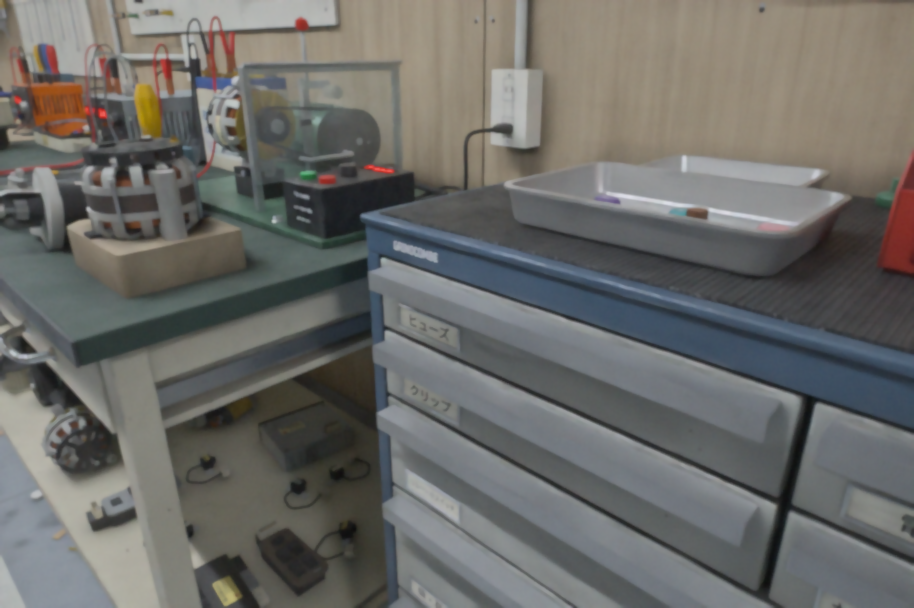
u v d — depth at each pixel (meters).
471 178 1.175
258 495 1.368
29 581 1.400
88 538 1.249
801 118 0.765
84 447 1.399
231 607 1.057
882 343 0.368
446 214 0.654
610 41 0.910
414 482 0.744
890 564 0.389
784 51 0.758
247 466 1.463
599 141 0.966
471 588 0.723
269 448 1.509
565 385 0.536
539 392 0.561
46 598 1.357
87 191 0.729
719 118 0.833
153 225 0.748
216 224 0.803
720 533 0.439
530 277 0.531
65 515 1.311
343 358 1.680
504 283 0.554
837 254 0.523
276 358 0.863
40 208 0.850
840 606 0.418
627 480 0.484
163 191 0.713
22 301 0.717
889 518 0.381
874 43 0.695
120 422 0.690
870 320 0.397
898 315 0.404
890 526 0.382
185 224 0.796
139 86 0.985
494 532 0.663
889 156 0.714
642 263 0.503
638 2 0.866
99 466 1.465
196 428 1.611
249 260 0.831
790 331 0.390
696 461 0.467
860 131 0.727
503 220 0.630
